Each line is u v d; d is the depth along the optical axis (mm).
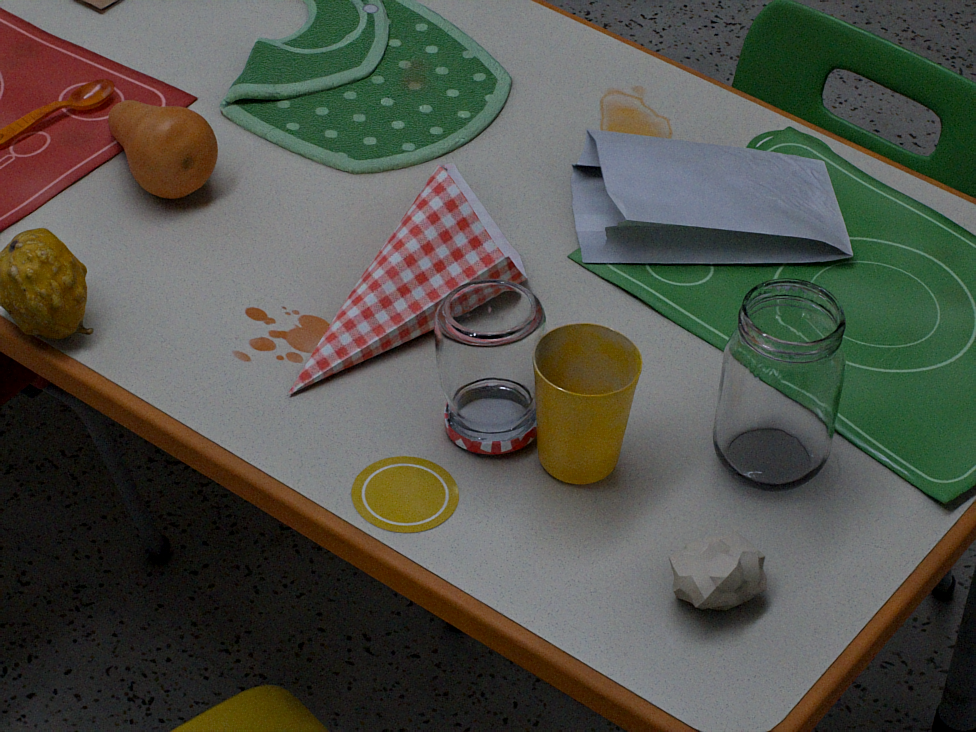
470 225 1748
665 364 1735
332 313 1758
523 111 1955
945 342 1766
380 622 2214
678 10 2992
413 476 1636
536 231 1841
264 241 1815
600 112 1960
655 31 2955
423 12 2046
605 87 1986
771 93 2099
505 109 1956
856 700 2174
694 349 1749
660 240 1819
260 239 1817
